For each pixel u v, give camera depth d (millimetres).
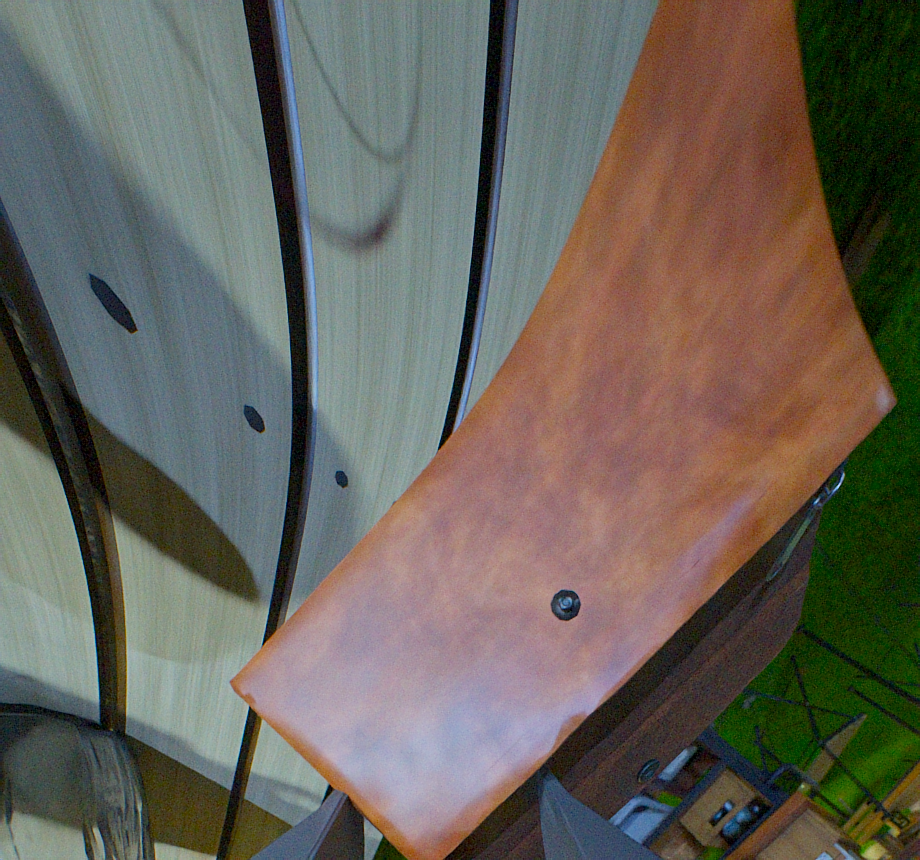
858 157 1203
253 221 293
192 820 472
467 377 354
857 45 1134
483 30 310
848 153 1199
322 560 376
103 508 318
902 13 1159
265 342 306
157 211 285
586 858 136
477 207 326
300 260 305
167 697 388
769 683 2405
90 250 284
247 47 283
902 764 4912
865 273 1344
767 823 1473
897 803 2257
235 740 438
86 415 300
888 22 1150
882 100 1184
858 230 1264
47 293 285
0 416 296
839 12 1100
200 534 335
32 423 298
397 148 305
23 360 292
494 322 346
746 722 2582
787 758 3213
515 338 355
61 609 336
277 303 303
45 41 271
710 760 2063
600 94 338
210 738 426
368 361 325
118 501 316
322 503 353
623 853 138
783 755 3160
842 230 1261
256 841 527
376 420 340
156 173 283
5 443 300
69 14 271
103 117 277
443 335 336
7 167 275
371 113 300
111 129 278
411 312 325
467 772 163
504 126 322
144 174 282
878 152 1234
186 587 349
